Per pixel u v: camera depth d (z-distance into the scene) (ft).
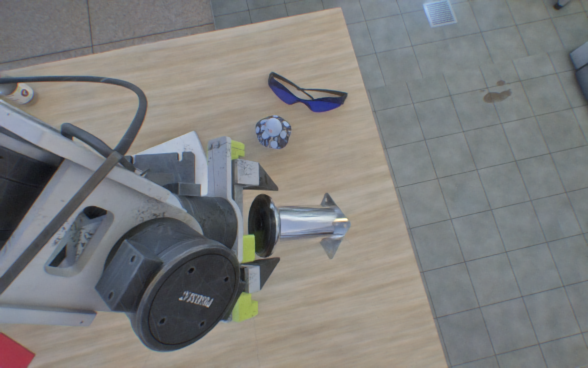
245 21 5.149
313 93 1.832
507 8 5.237
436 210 4.528
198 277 0.471
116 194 0.482
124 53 1.877
